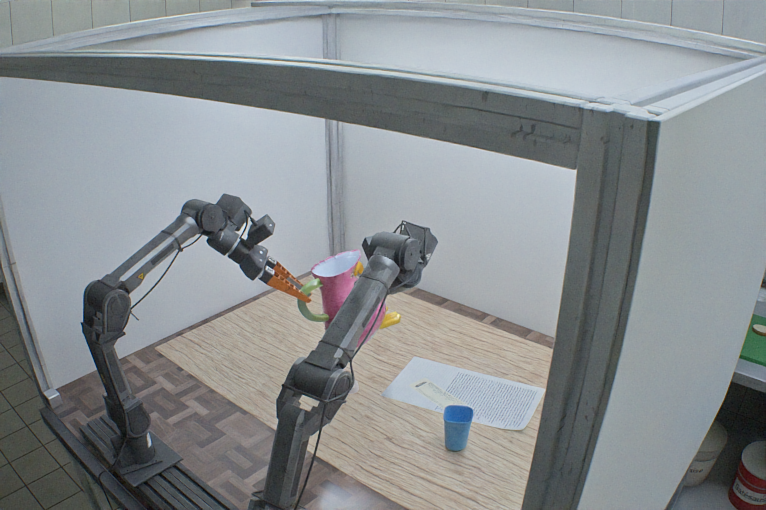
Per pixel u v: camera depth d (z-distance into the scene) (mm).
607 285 358
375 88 418
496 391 1613
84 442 1392
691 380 719
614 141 333
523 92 355
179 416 1510
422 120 403
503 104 360
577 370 403
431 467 1361
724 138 462
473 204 1869
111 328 1114
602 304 364
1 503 2187
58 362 1570
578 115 332
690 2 1954
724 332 890
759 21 1812
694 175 397
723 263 640
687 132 353
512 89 364
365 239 1239
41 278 1469
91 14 2461
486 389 1622
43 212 1425
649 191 320
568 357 394
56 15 2329
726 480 2100
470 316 1966
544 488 449
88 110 1437
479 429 1477
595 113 325
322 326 1913
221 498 1210
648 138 311
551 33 1506
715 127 421
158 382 1637
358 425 1496
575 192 351
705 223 478
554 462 444
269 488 963
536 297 1839
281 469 955
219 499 1207
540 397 1584
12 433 2612
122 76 639
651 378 480
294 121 1986
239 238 1382
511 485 1300
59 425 1445
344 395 979
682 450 982
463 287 2008
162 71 594
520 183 1738
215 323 1923
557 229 1713
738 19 1861
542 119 348
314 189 2151
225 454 1391
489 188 1812
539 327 1869
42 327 1505
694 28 1986
